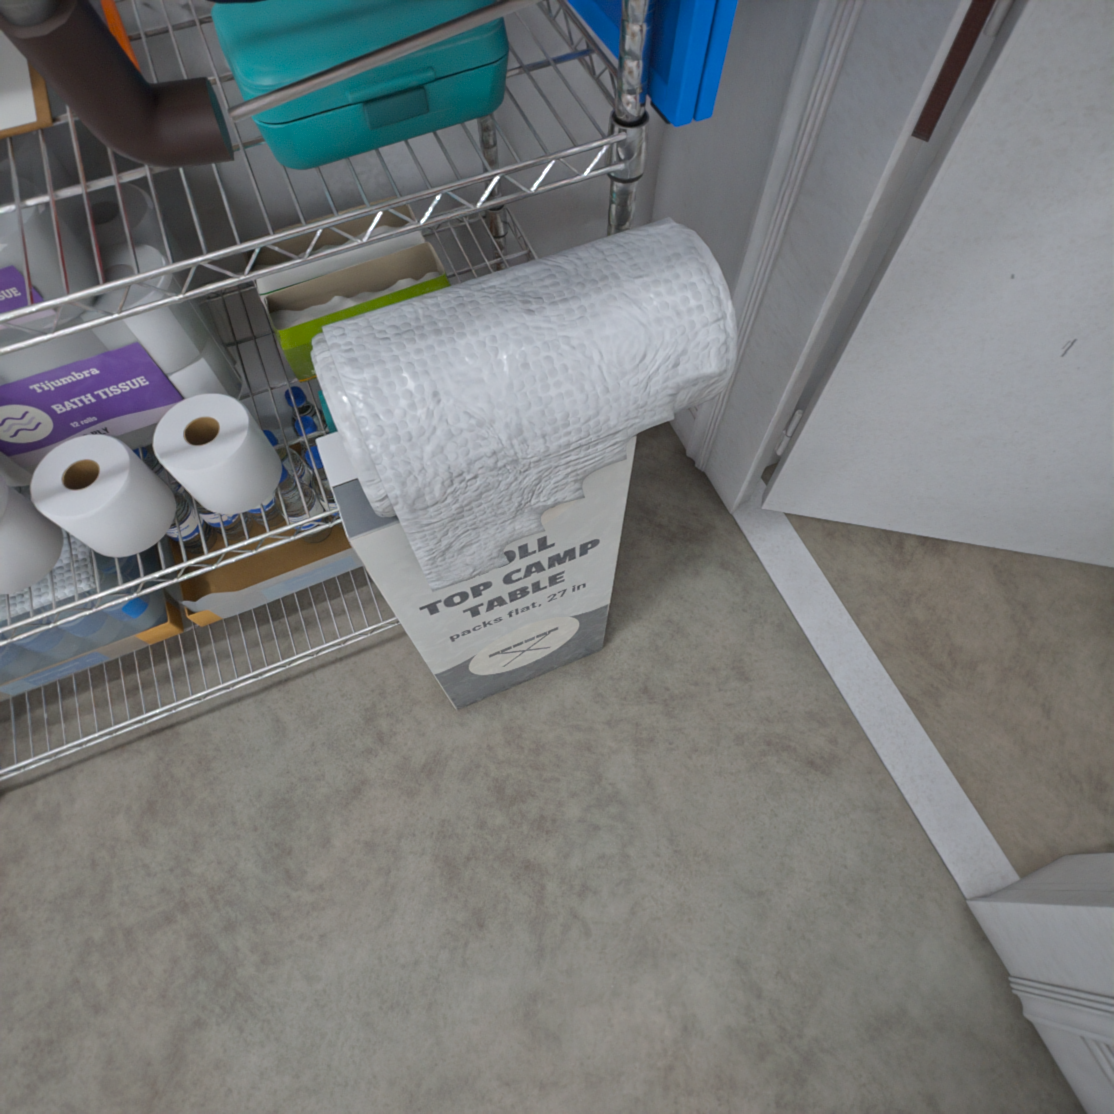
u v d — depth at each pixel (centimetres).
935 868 116.7
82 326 52.6
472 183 55.3
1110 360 90.9
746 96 93.0
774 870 116.9
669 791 122.5
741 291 109.1
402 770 124.7
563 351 54.7
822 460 122.2
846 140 78.9
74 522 75.3
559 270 56.5
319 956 112.4
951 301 87.7
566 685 130.9
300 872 117.8
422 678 131.9
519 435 56.6
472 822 120.8
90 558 102.1
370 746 126.6
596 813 121.1
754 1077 104.8
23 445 82.0
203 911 115.5
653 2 49.8
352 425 52.3
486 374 53.7
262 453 82.3
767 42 85.6
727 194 105.3
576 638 120.2
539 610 100.8
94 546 81.0
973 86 68.3
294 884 117.0
